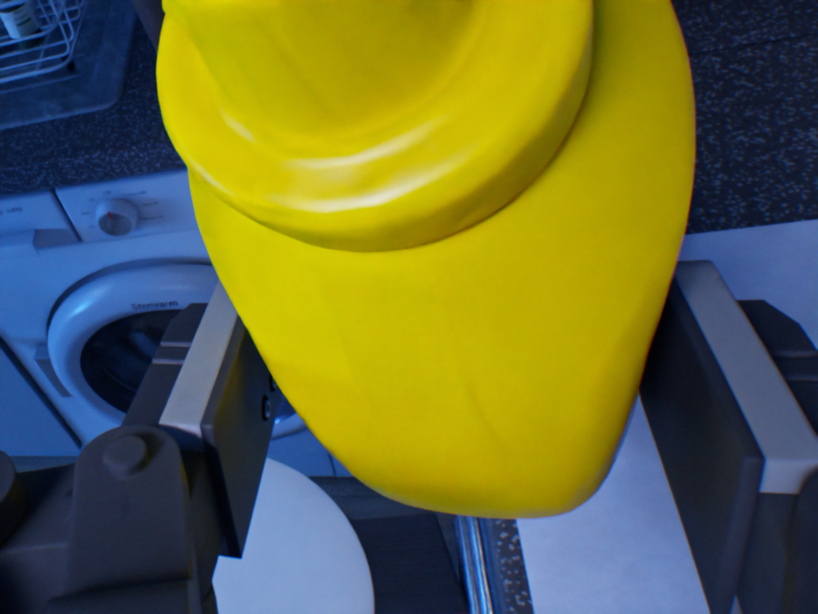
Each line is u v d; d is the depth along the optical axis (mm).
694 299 79
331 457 1276
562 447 75
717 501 66
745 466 60
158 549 68
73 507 75
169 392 96
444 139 58
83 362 1097
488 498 84
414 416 79
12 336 1148
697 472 72
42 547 78
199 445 84
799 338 74
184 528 69
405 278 72
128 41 894
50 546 77
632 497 372
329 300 79
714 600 67
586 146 64
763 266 425
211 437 83
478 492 83
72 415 1305
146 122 772
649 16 68
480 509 88
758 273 424
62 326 1028
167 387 97
